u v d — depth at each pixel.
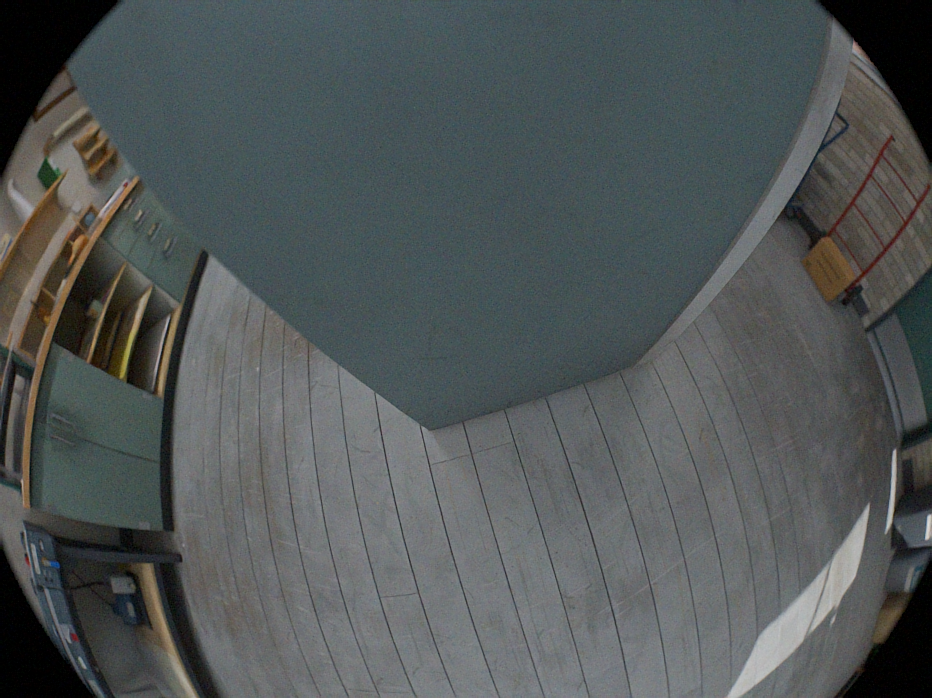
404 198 0.222
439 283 0.334
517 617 0.683
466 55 0.126
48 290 0.479
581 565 0.725
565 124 0.186
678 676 0.465
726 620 0.518
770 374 0.835
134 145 0.078
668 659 0.514
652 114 0.176
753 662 0.367
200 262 1.559
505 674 0.597
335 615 0.723
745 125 0.169
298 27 0.078
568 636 0.632
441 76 0.137
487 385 0.694
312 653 0.653
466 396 0.727
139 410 0.867
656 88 0.151
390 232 0.250
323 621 0.713
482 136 0.187
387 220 0.237
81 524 0.483
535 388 0.831
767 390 0.815
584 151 0.212
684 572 0.646
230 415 1.074
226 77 0.084
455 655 0.645
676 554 0.679
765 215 0.310
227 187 0.152
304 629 0.697
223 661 0.586
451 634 0.679
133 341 0.909
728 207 0.299
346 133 0.157
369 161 0.183
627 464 0.824
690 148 0.209
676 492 0.759
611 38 0.114
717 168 0.233
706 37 0.090
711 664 0.445
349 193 0.202
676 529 0.716
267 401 1.074
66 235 0.566
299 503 0.896
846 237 0.741
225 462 0.988
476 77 0.142
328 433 0.989
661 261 0.399
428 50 0.118
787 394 0.787
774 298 0.955
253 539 0.849
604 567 0.710
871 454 0.512
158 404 1.004
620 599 0.656
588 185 0.249
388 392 0.577
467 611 0.708
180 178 0.124
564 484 0.832
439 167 0.204
